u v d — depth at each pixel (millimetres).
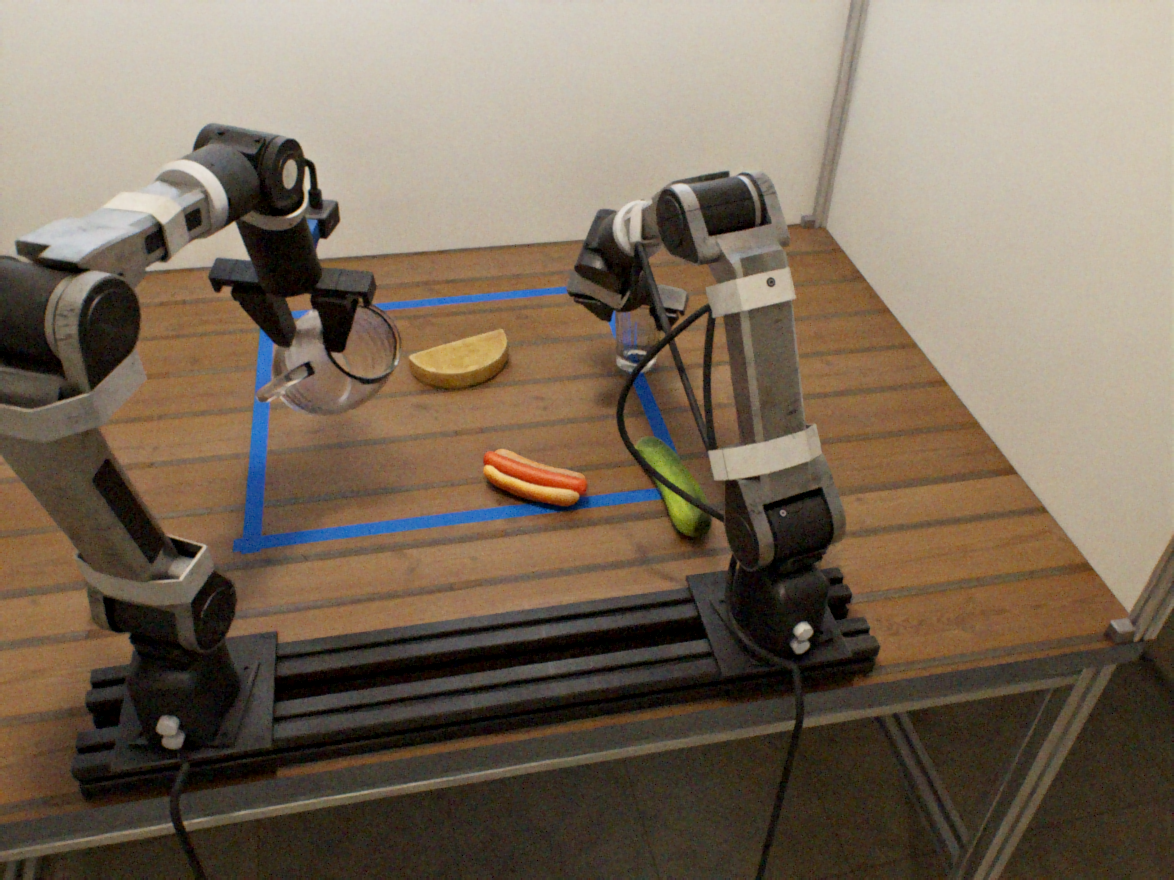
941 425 1319
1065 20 1079
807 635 938
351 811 1681
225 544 1116
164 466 1212
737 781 1745
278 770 905
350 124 1476
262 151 807
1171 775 1783
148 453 1229
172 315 1462
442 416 1302
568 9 1436
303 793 921
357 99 1455
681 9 1469
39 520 1136
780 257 853
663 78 1528
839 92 1580
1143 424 1027
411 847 1636
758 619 953
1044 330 1169
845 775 1761
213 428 1269
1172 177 955
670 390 1360
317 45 1398
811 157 1663
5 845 879
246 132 820
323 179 1519
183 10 1338
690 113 1572
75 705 951
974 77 1254
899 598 1086
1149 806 1735
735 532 915
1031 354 1198
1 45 1321
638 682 942
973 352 1320
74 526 711
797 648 945
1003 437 1273
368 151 1506
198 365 1370
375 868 1607
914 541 1153
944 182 1346
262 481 1196
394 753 922
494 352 1366
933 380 1396
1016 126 1181
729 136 1610
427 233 1609
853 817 1700
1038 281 1171
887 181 1499
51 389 628
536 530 1148
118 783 877
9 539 1112
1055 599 1092
